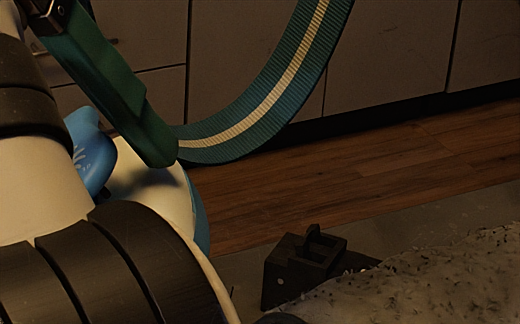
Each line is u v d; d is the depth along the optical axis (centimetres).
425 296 79.7
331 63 267.8
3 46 26.9
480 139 291.6
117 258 24.2
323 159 279.3
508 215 124.1
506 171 280.3
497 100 308.5
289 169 274.8
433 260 82.6
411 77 281.0
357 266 106.1
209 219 256.3
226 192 265.3
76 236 24.7
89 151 54.2
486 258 84.2
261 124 72.4
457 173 278.1
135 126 54.4
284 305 82.2
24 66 27.0
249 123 72.9
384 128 293.0
